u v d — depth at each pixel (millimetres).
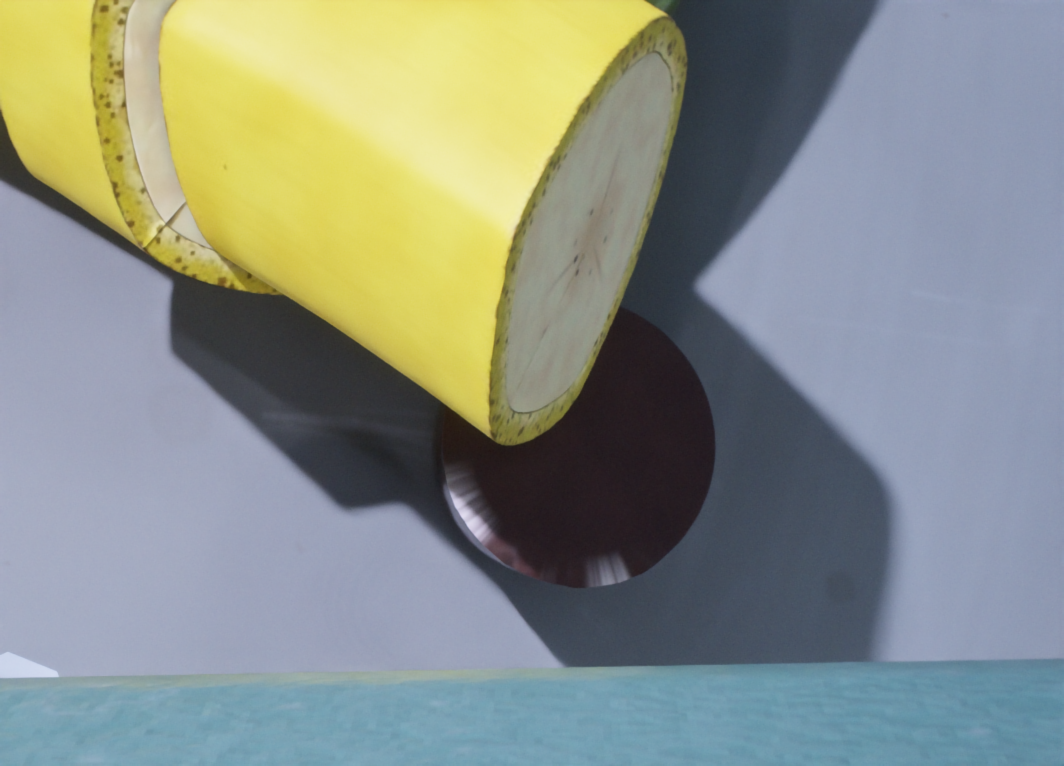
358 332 211
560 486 237
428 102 198
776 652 260
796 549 262
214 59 210
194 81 212
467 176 193
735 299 262
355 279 206
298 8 207
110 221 222
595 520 237
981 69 269
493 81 197
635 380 239
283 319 255
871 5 267
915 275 266
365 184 200
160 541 251
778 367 263
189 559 251
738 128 264
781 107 265
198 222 222
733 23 265
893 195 266
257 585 252
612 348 239
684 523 239
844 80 266
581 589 258
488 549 235
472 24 201
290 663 252
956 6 269
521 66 197
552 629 257
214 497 252
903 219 266
